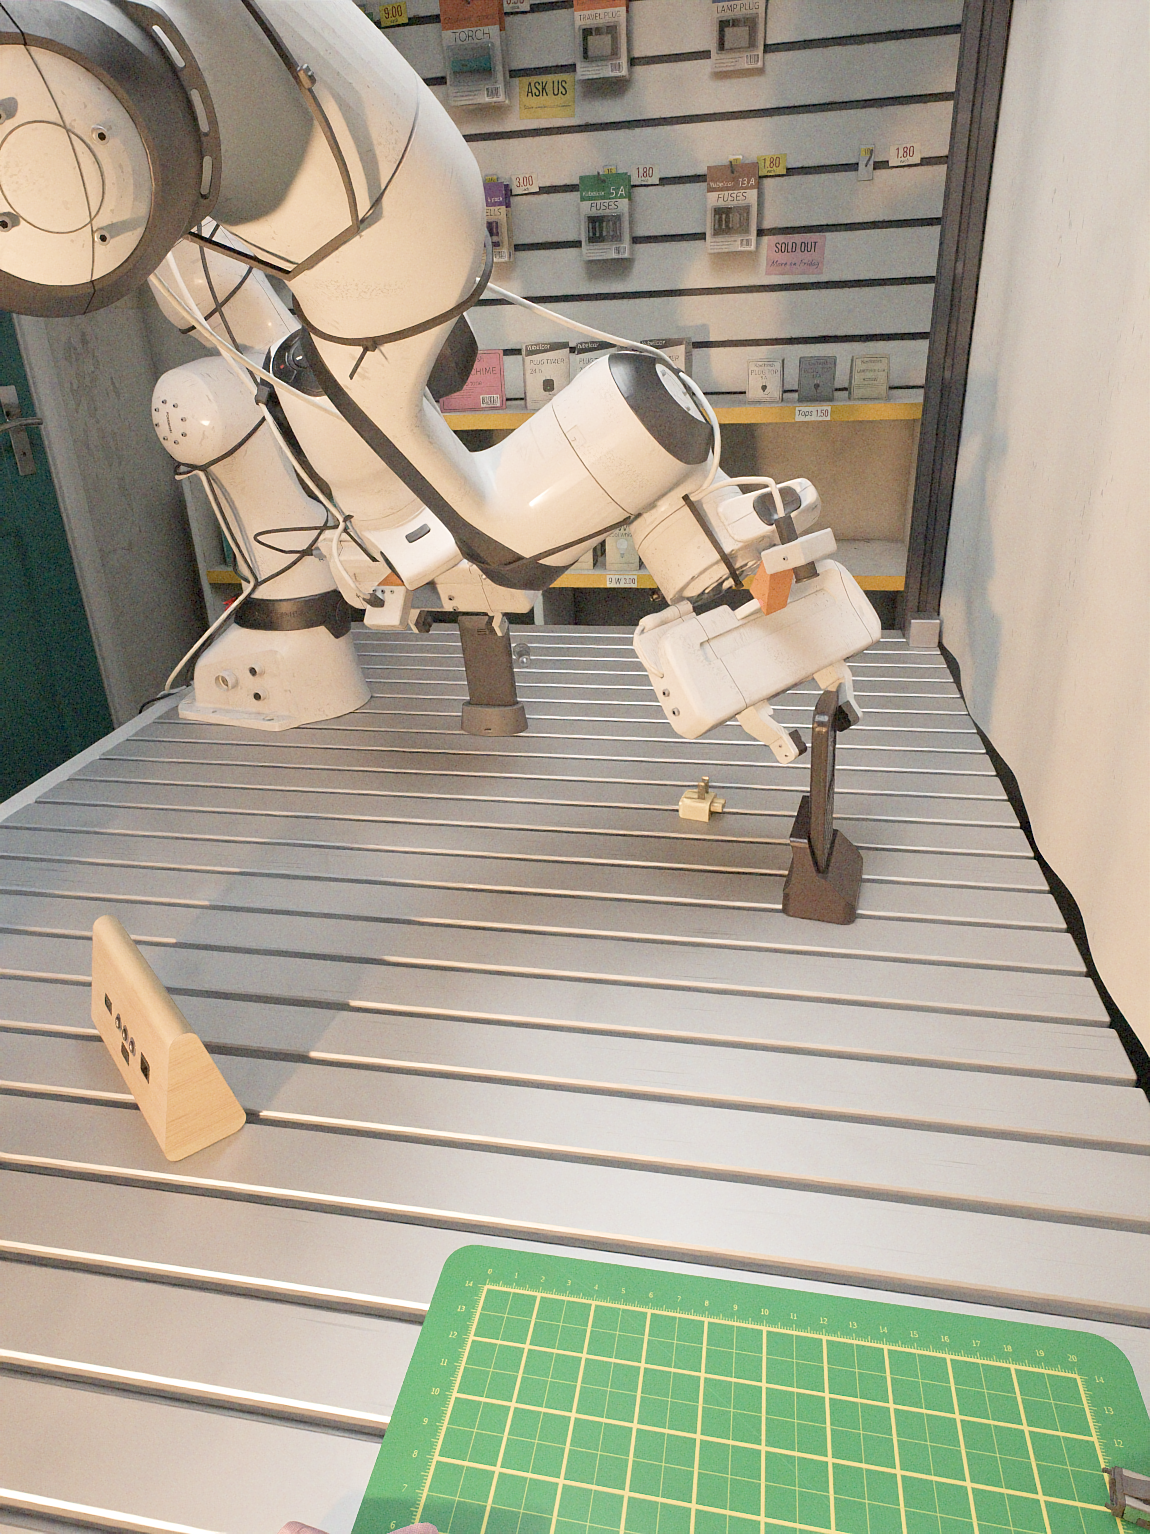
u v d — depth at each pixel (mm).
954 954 685
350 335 501
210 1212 513
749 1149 535
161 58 344
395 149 432
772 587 696
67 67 312
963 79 1067
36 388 1796
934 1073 582
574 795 934
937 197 1696
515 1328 444
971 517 1173
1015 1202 498
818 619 741
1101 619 691
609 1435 400
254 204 426
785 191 1738
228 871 838
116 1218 512
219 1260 486
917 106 1651
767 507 702
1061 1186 505
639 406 621
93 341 1944
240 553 1042
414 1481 388
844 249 1755
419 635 1426
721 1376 420
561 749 1033
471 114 1788
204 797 965
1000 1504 372
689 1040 624
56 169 318
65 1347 449
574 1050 612
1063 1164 518
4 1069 620
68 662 1917
